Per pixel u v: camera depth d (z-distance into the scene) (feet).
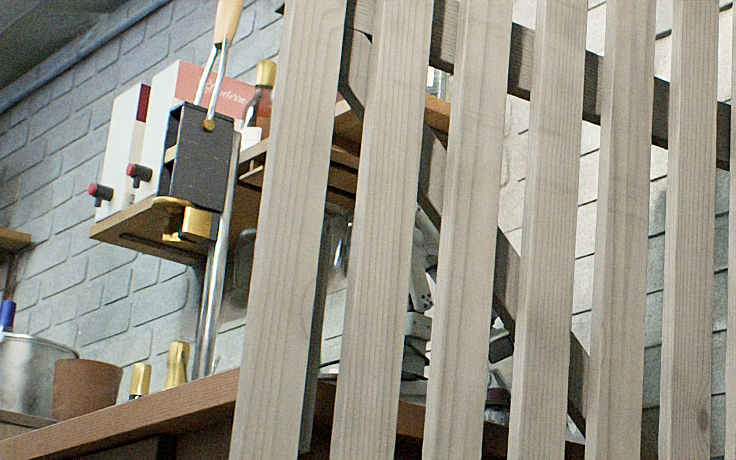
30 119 12.127
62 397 9.052
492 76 5.024
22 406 9.513
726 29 6.342
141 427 5.188
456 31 5.057
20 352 9.551
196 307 9.207
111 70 11.129
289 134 4.510
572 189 5.119
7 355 9.527
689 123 5.525
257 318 4.308
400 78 4.799
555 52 5.215
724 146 5.696
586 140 6.824
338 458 4.363
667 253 5.369
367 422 4.443
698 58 5.632
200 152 6.511
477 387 4.703
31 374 9.566
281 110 4.513
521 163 7.138
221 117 6.621
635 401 5.070
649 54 5.484
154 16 10.786
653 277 6.265
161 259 9.726
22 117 12.230
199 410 4.916
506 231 7.093
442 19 5.033
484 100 4.981
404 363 5.881
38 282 11.108
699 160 5.512
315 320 4.489
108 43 11.324
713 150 5.567
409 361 5.884
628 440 5.013
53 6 11.369
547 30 5.217
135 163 8.434
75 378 9.063
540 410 4.827
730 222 5.602
